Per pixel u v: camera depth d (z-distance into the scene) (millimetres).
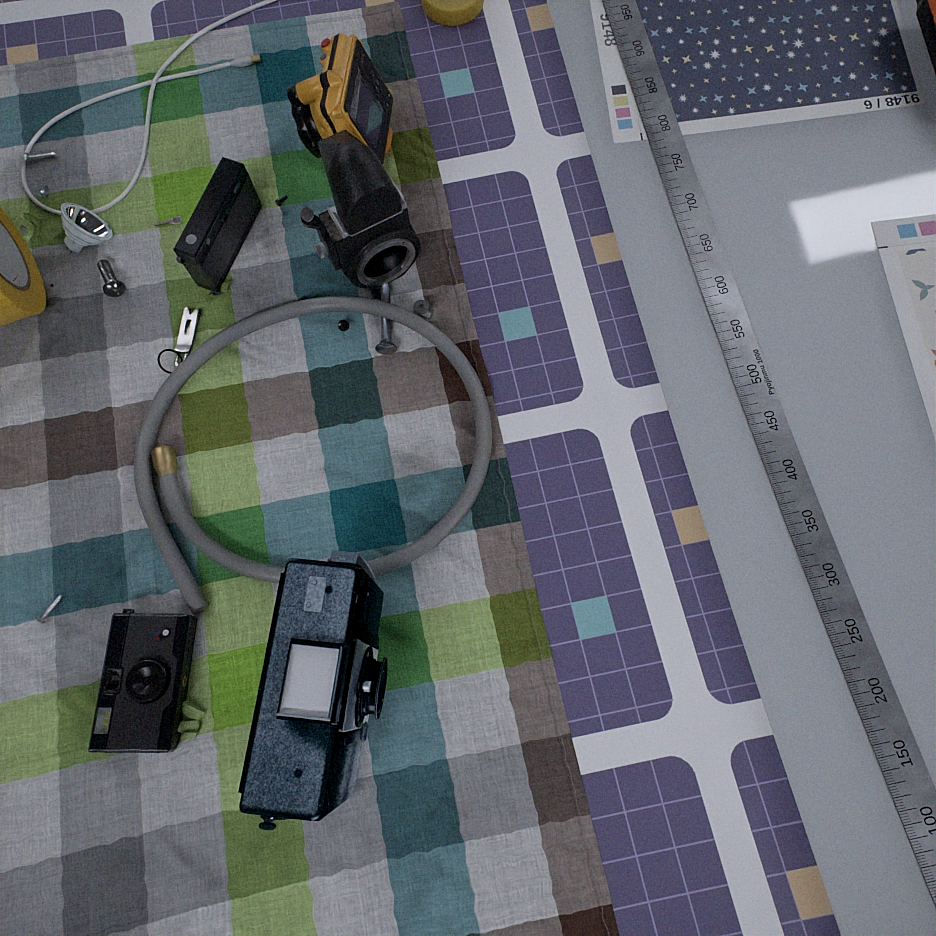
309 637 535
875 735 651
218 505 721
